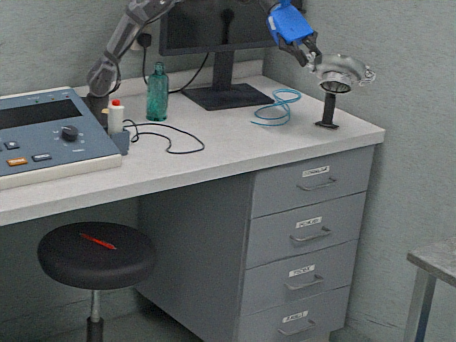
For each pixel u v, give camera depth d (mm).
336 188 3249
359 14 3216
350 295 3565
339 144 3124
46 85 3199
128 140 2893
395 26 3112
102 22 3207
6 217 2589
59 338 3631
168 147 2974
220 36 3255
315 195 3211
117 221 3592
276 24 2956
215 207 3232
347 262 3439
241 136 3094
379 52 3188
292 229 3223
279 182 3100
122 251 2982
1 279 3433
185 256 3434
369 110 3281
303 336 3487
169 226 3468
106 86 3026
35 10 3065
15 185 2690
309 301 3422
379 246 3394
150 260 2973
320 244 3326
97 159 2799
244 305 3258
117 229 3102
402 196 3258
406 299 3354
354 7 3226
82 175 2786
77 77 3246
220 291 3322
